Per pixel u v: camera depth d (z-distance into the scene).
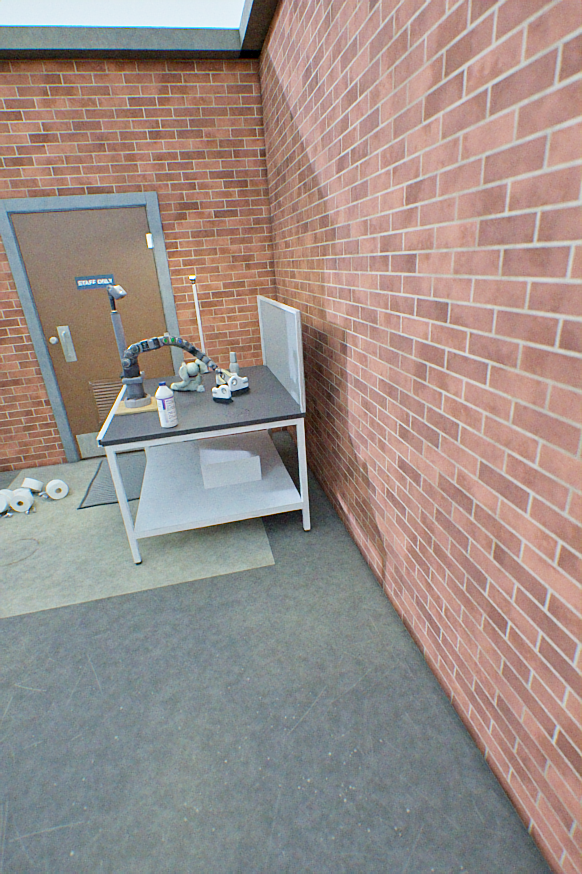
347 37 1.676
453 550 1.462
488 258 1.079
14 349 3.574
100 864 1.268
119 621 2.154
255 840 1.297
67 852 1.300
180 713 1.687
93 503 3.264
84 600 2.309
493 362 1.119
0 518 3.165
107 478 3.642
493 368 1.123
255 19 2.677
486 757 1.444
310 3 2.006
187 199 3.449
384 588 2.198
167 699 1.746
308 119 2.285
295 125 2.532
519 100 0.910
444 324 1.315
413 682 1.740
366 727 1.587
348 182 1.882
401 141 1.401
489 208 1.049
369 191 1.690
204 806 1.389
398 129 1.408
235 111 3.303
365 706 1.662
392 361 1.714
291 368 2.614
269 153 3.311
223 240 3.614
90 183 3.272
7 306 3.450
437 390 1.412
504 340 1.067
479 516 1.283
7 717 1.719
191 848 1.290
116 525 2.970
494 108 0.983
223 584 2.351
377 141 1.563
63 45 2.840
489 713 1.386
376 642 1.932
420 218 1.359
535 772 1.194
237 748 1.550
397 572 1.991
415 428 1.605
